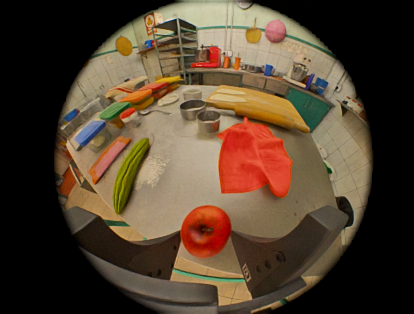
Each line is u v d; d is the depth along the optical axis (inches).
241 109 10.85
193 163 7.83
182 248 4.41
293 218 5.17
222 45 43.49
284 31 23.91
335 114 31.22
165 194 6.30
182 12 26.81
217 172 7.38
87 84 28.40
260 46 37.70
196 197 6.27
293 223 4.97
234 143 8.29
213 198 6.25
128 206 5.53
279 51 35.84
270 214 5.51
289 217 5.25
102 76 35.20
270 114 10.13
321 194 5.91
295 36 24.75
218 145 8.98
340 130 28.55
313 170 7.38
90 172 6.74
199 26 34.67
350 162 22.29
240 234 3.14
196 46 46.68
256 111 10.47
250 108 10.54
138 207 5.59
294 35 24.57
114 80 44.97
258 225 5.17
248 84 45.86
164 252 2.16
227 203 6.06
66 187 32.31
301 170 7.41
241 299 15.83
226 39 39.64
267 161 7.65
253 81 42.54
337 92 27.52
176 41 37.67
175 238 3.18
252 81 42.82
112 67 38.34
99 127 7.72
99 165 7.36
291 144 9.38
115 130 11.22
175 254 2.92
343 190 23.49
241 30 32.86
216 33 37.43
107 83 41.07
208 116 10.85
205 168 7.57
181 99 15.81
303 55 23.75
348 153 23.71
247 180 6.92
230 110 13.04
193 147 8.82
